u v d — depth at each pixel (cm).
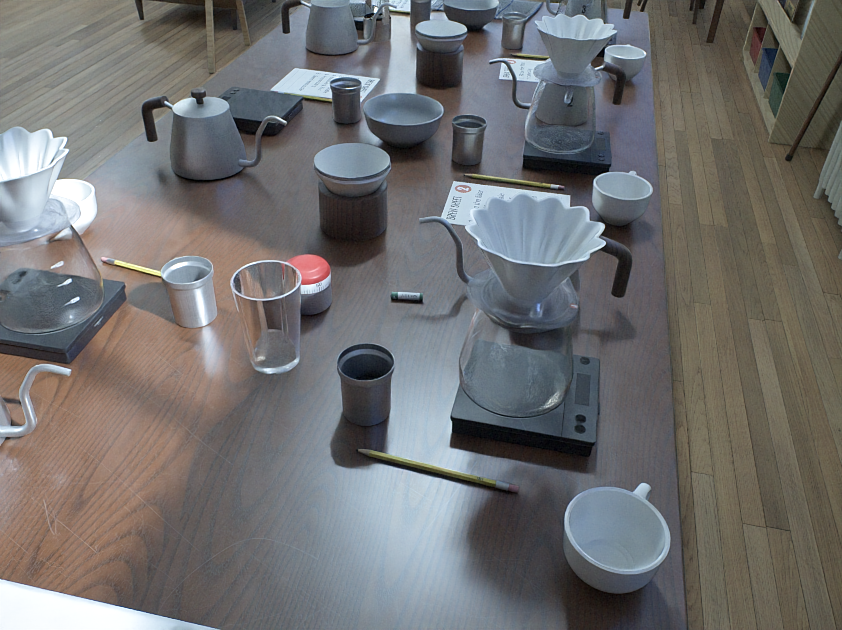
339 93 142.2
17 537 69.6
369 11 187.4
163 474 76.1
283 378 88.0
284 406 84.4
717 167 344.5
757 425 213.3
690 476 197.4
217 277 103.6
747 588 171.5
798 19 389.5
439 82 163.0
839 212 293.4
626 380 90.1
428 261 108.9
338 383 87.7
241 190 123.4
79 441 79.1
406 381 88.5
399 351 92.7
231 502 73.7
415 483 76.4
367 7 186.3
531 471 78.3
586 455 79.8
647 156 139.8
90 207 108.2
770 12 409.8
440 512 73.7
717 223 303.6
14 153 85.2
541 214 77.3
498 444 81.1
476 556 69.9
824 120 357.0
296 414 83.5
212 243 110.4
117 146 337.3
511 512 74.0
